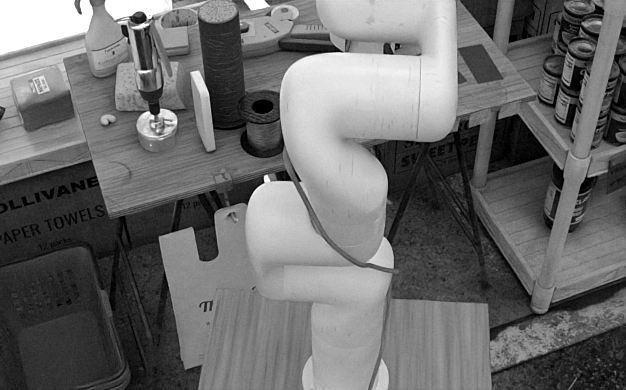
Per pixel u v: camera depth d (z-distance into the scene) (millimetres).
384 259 1150
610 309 2378
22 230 2344
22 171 2132
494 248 2521
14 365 2172
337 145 943
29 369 2248
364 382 1311
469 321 1451
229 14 1622
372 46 1374
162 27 2229
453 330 1441
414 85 911
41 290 2282
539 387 2229
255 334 1442
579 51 1929
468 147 2649
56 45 2399
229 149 1733
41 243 2399
